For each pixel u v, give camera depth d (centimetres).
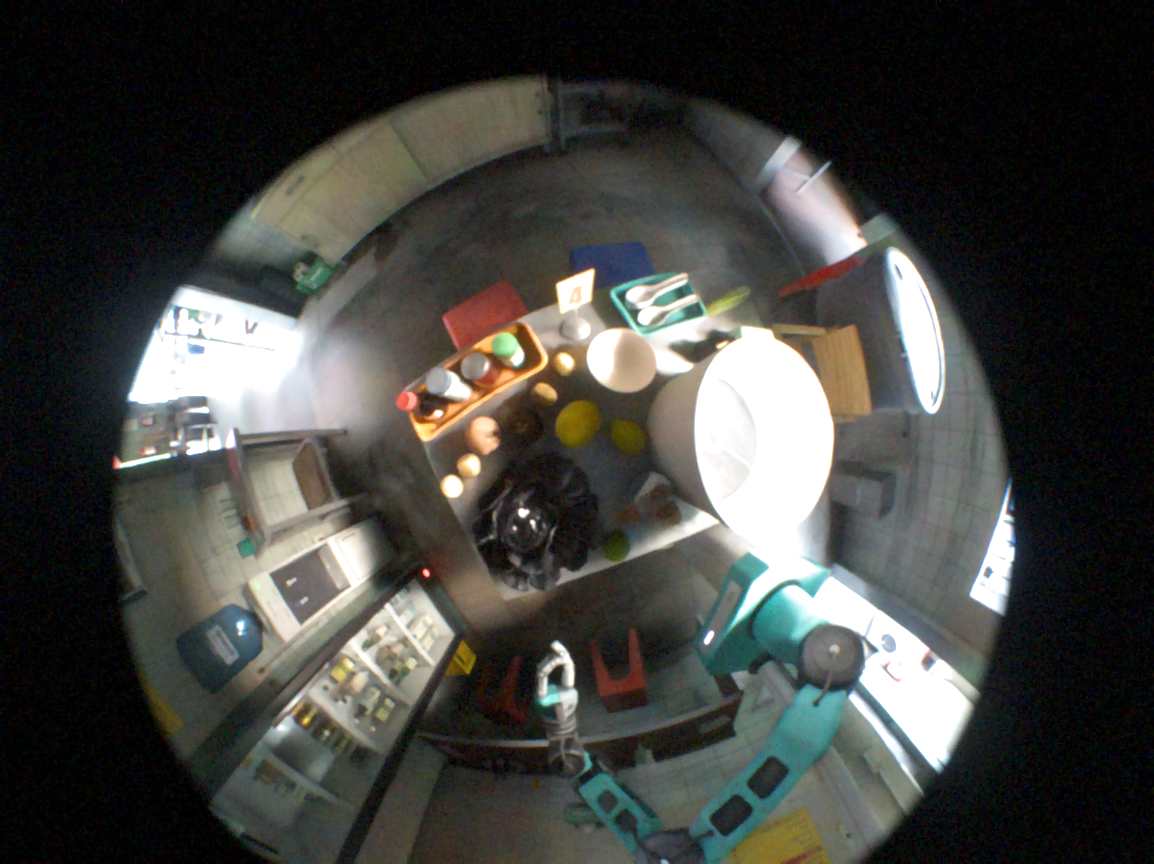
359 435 114.3
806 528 116.9
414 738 105.5
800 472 29.1
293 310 66.7
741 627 36.3
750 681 98.5
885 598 67.5
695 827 12.2
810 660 19.8
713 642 39.9
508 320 56.8
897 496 56.6
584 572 54.4
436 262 75.5
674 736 78.4
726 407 39.8
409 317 89.0
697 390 22.6
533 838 56.7
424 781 88.3
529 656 163.7
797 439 28.9
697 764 72.0
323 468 92.8
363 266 69.4
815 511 112.1
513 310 55.5
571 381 41.0
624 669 157.0
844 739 34.4
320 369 96.5
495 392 38.8
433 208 55.8
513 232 69.3
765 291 67.9
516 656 163.0
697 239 62.0
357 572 99.9
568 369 36.6
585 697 145.7
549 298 86.7
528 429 39.4
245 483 44.6
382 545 124.4
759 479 40.1
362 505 130.7
